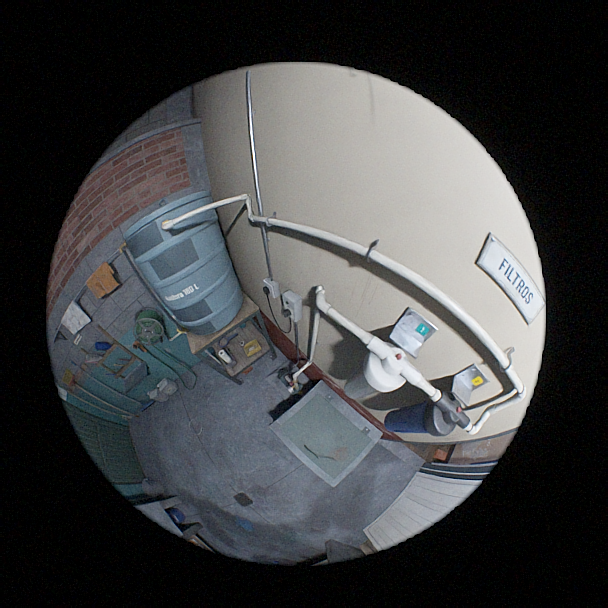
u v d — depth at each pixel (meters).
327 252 0.378
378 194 0.183
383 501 0.413
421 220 0.152
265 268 0.754
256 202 0.468
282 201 0.374
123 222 0.359
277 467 0.866
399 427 0.303
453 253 0.132
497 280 0.068
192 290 0.593
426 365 0.279
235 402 1.315
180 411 1.149
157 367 1.129
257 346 1.454
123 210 0.310
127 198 0.283
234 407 1.277
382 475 0.665
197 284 0.597
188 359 1.461
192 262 0.521
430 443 0.336
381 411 0.601
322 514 0.443
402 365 0.249
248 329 1.602
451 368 0.208
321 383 1.058
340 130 0.120
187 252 0.478
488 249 0.067
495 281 0.073
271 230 0.513
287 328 1.022
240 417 1.208
